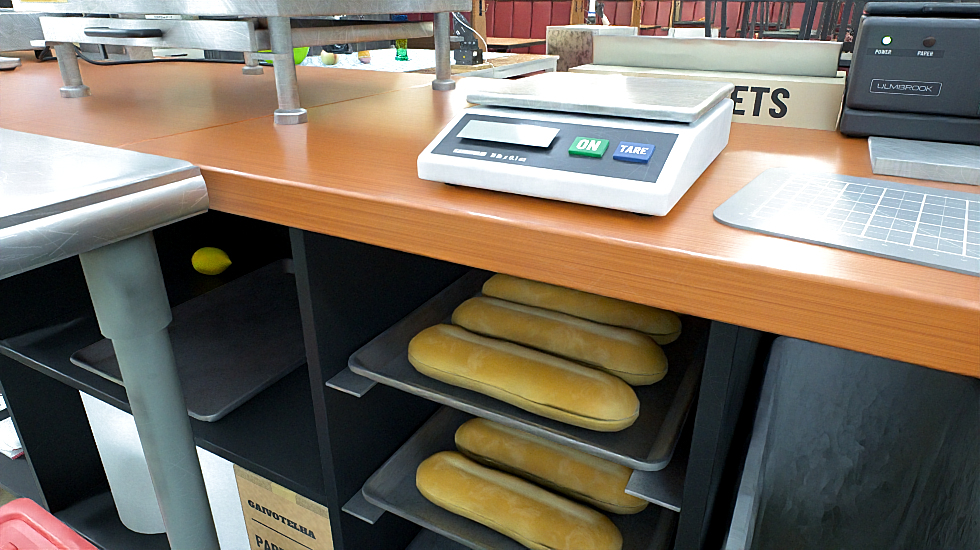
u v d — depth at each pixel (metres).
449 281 0.820
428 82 1.061
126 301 0.469
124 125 0.694
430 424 0.801
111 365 0.968
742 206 0.421
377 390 0.718
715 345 0.410
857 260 0.340
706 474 0.448
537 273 0.403
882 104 0.615
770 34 4.369
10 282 1.037
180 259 1.317
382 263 0.679
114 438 1.048
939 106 0.594
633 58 0.816
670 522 0.650
